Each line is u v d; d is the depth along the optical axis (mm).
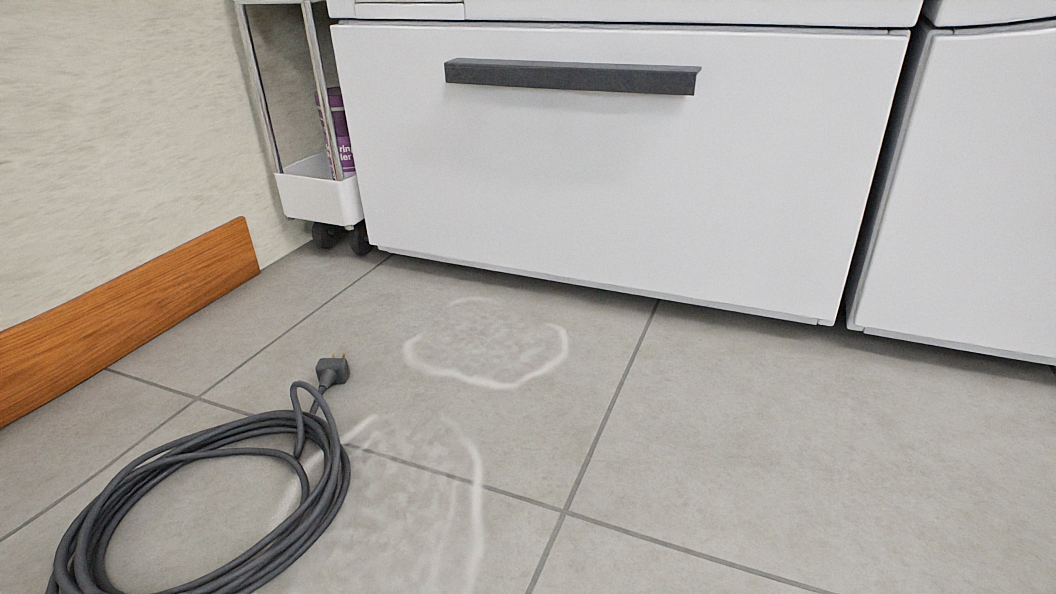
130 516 567
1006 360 732
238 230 930
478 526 546
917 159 623
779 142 667
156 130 792
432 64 783
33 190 674
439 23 776
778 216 706
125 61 739
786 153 670
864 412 661
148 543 540
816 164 664
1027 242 622
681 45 659
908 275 681
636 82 662
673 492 573
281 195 972
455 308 875
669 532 535
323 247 1050
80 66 696
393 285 941
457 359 766
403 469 608
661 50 669
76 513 573
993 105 579
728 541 526
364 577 506
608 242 806
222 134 887
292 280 965
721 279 770
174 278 842
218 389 730
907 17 575
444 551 525
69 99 691
